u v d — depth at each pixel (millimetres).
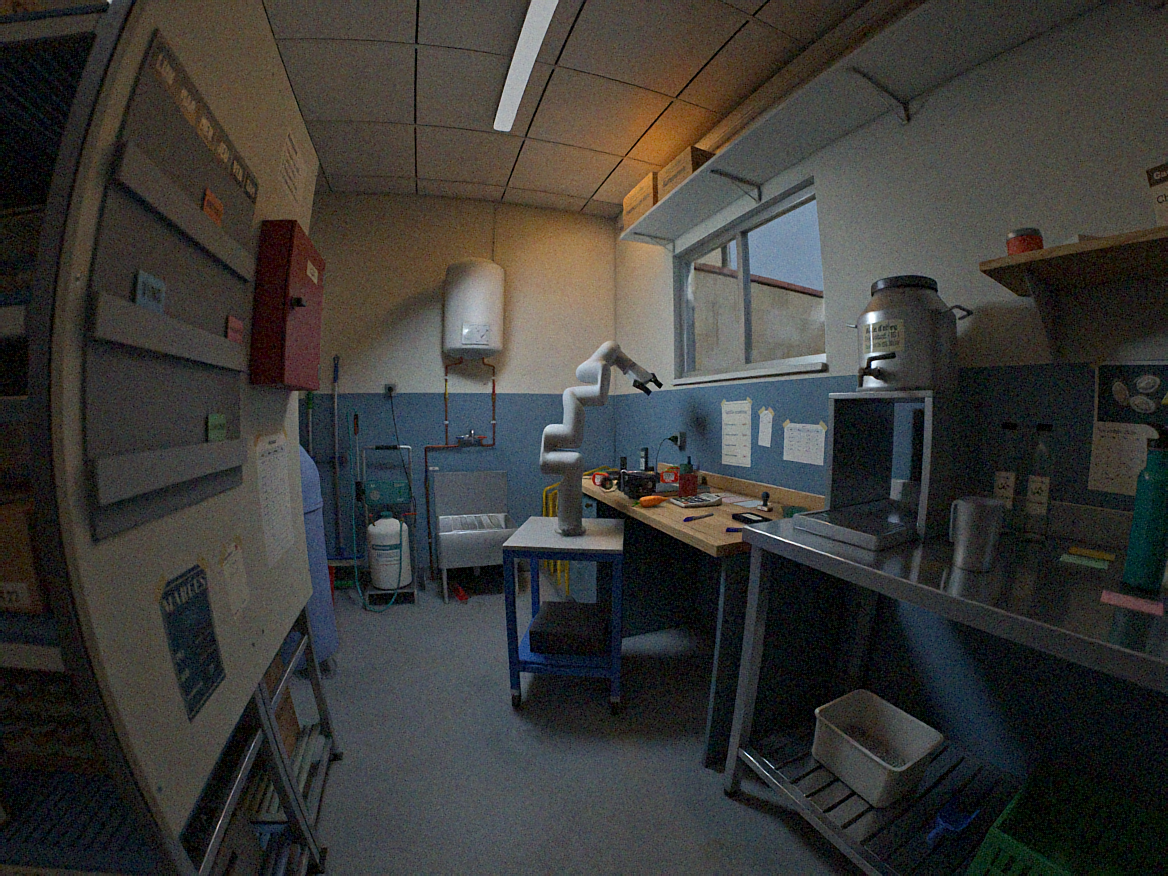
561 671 1517
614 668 1499
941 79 852
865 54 846
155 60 277
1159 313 501
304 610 1093
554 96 1748
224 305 609
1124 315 574
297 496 1065
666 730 1415
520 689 1552
